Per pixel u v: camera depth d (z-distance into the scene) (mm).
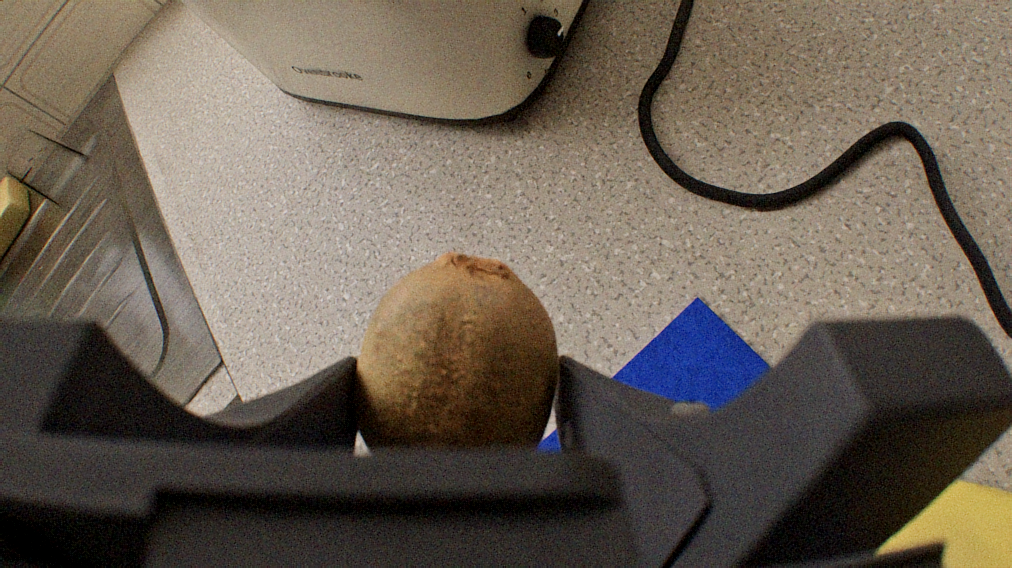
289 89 447
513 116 368
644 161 339
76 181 627
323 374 128
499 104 357
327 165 441
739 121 323
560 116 372
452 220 378
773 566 63
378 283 385
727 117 327
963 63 279
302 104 479
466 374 131
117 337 492
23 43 595
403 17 292
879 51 302
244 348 415
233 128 509
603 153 351
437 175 395
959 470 51
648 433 88
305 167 451
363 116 443
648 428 90
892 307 261
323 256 412
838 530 57
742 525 61
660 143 339
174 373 434
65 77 657
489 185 376
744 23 342
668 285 310
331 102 433
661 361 295
